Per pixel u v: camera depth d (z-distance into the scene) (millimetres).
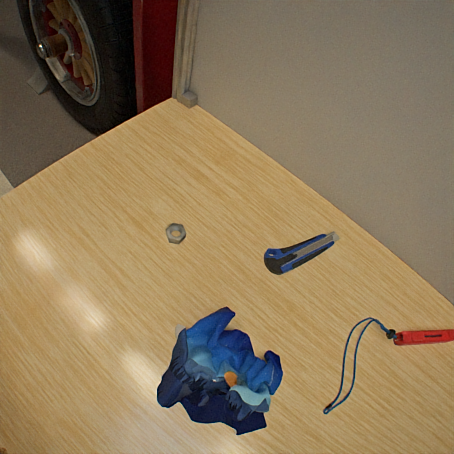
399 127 406
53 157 1443
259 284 472
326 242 528
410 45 325
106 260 442
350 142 481
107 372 360
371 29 345
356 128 457
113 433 321
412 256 531
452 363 454
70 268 423
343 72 412
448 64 306
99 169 528
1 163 1359
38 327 369
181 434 337
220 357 371
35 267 411
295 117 524
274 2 406
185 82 638
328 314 466
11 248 417
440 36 292
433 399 412
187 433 339
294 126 538
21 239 428
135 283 433
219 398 337
